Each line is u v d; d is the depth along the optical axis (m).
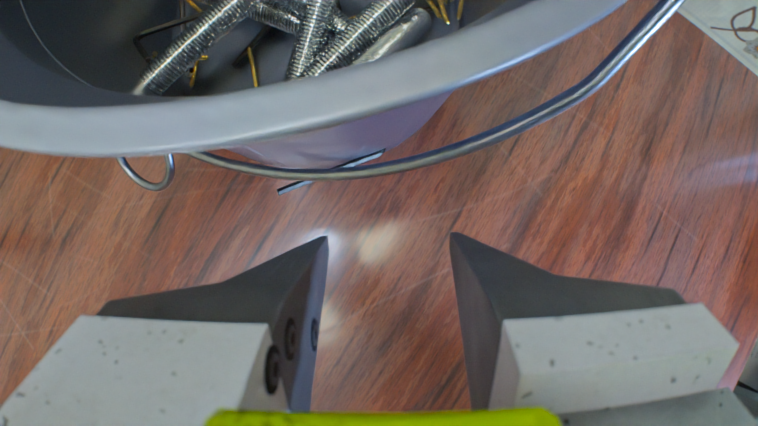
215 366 0.057
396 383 0.283
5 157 0.304
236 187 0.298
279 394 0.069
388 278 0.290
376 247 0.292
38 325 0.289
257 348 0.060
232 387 0.053
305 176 0.164
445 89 0.068
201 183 0.298
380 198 0.296
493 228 0.292
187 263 0.293
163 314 0.072
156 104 0.069
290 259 0.102
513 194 0.295
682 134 0.297
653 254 0.289
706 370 0.052
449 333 0.286
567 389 0.054
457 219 0.293
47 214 0.298
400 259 0.291
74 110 0.069
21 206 0.299
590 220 0.292
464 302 0.099
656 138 0.297
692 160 0.295
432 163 0.138
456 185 0.296
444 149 0.134
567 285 0.075
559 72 0.303
